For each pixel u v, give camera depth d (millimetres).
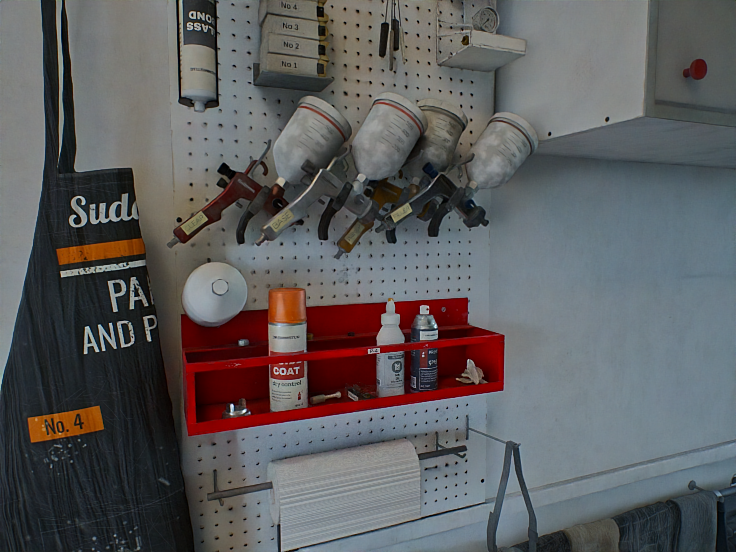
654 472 1338
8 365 739
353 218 966
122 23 814
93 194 721
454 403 1086
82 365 733
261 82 859
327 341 961
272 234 797
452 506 1105
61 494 733
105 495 747
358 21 940
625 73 787
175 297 877
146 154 842
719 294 1421
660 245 1317
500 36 921
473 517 1125
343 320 970
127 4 815
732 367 1467
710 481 1469
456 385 998
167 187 858
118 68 817
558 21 912
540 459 1218
